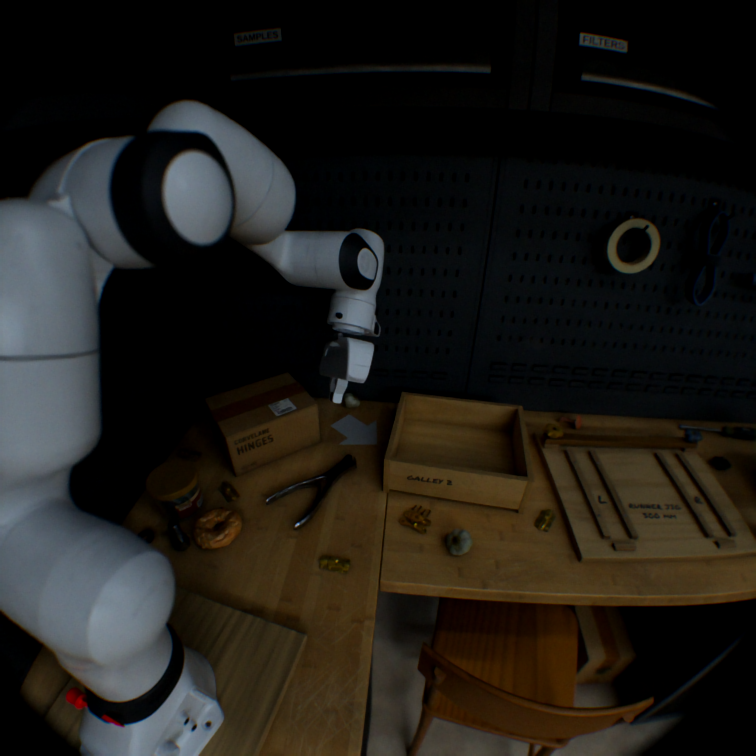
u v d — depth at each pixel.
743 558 0.665
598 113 0.534
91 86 0.381
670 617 1.036
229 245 0.921
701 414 1.011
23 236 0.231
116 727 0.390
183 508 0.766
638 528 0.728
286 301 0.985
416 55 0.515
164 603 0.297
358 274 0.646
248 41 0.536
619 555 0.683
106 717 0.376
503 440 0.953
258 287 0.973
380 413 1.078
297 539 0.754
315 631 0.610
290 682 0.546
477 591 0.666
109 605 0.258
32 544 0.276
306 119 0.755
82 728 0.400
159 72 0.495
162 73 0.502
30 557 0.269
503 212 0.809
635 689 1.129
